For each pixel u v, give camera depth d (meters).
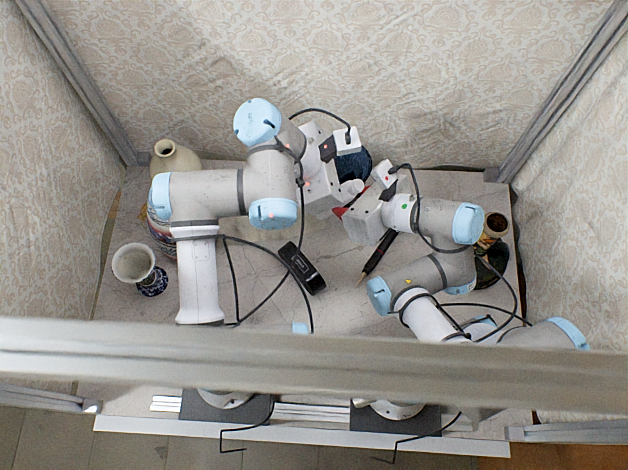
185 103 1.092
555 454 1.123
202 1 0.815
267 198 0.621
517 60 0.903
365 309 1.118
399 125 1.109
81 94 1.001
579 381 0.266
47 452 1.669
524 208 1.141
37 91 0.886
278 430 1.029
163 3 0.834
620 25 0.769
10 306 0.841
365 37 0.870
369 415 1.000
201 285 0.635
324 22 0.850
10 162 0.825
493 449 1.011
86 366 0.266
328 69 0.955
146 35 0.912
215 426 1.033
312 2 0.816
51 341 0.278
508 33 0.846
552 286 0.997
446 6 0.797
